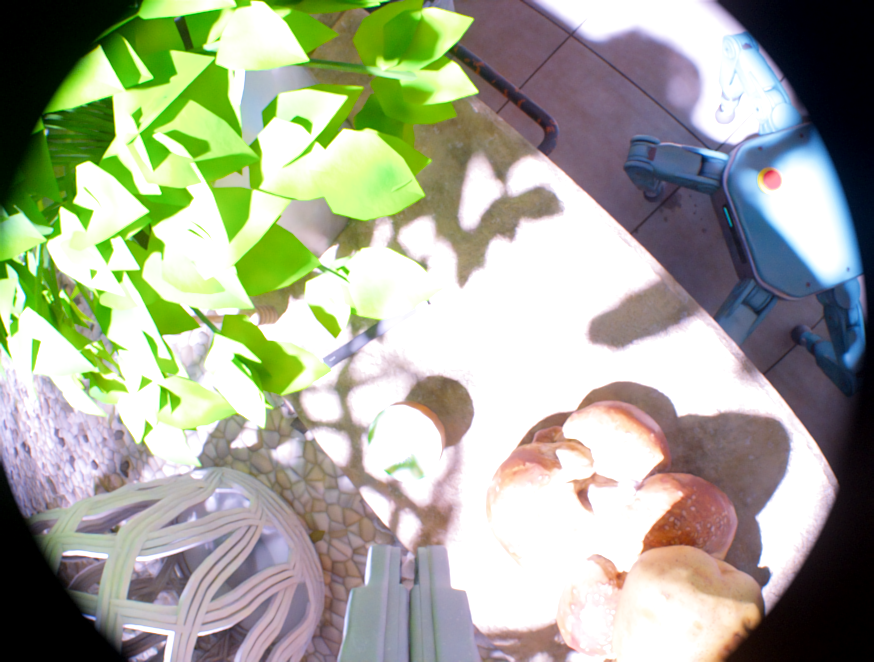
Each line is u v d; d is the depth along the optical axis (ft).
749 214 1.867
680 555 0.517
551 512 0.745
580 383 0.845
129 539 0.778
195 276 0.435
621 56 2.730
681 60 2.588
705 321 0.760
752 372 0.738
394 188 0.445
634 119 2.755
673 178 2.081
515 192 0.854
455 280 0.916
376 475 1.032
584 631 0.648
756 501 0.739
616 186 2.849
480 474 0.938
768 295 1.939
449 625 0.304
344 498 1.190
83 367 0.462
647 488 0.651
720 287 2.674
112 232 0.357
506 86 1.138
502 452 0.916
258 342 0.583
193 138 0.367
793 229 1.794
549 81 2.925
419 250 0.938
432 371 0.955
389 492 1.024
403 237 0.949
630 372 0.810
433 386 0.957
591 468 0.736
